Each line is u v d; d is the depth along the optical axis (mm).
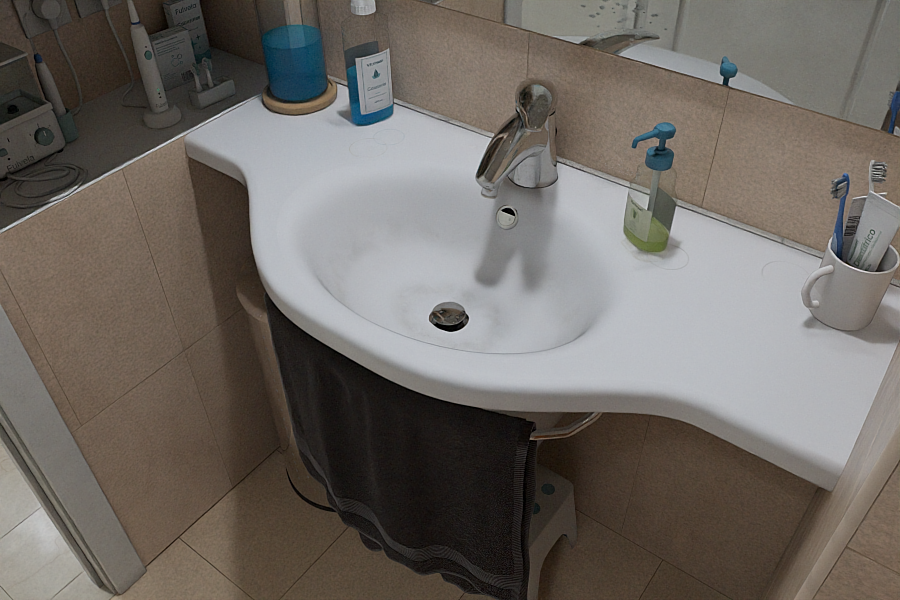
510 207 1163
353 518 1280
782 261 1017
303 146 1251
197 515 1721
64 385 1285
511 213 1174
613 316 950
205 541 1688
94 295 1263
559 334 1064
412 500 1097
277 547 1676
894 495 454
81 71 1343
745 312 946
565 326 1067
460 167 1198
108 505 1460
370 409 1023
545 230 1129
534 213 1139
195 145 1273
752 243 1047
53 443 1295
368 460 1138
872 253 855
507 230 1169
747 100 974
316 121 1311
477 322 1134
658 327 928
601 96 1103
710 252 1033
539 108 989
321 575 1626
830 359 885
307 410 1203
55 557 1661
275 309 1115
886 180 922
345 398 1086
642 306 956
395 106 1345
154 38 1345
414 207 1216
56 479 1331
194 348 1505
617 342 911
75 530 1431
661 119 1065
